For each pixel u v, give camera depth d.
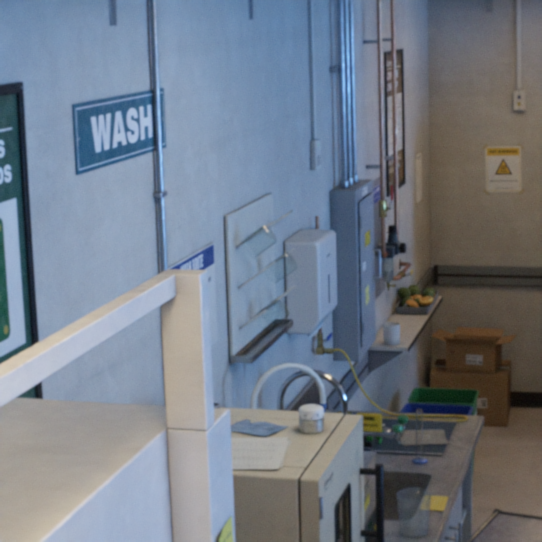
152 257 3.473
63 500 1.577
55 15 2.850
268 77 4.533
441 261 8.262
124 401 3.298
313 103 5.118
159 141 3.447
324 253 4.816
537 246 8.091
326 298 4.862
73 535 1.539
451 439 4.903
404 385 7.398
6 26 2.626
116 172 3.218
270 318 4.551
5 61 2.627
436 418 5.163
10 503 1.570
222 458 1.902
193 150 3.778
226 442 1.919
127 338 3.311
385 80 6.624
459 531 4.401
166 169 3.563
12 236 2.669
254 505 2.983
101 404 1.972
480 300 8.246
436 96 8.076
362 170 6.132
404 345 6.289
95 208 3.096
